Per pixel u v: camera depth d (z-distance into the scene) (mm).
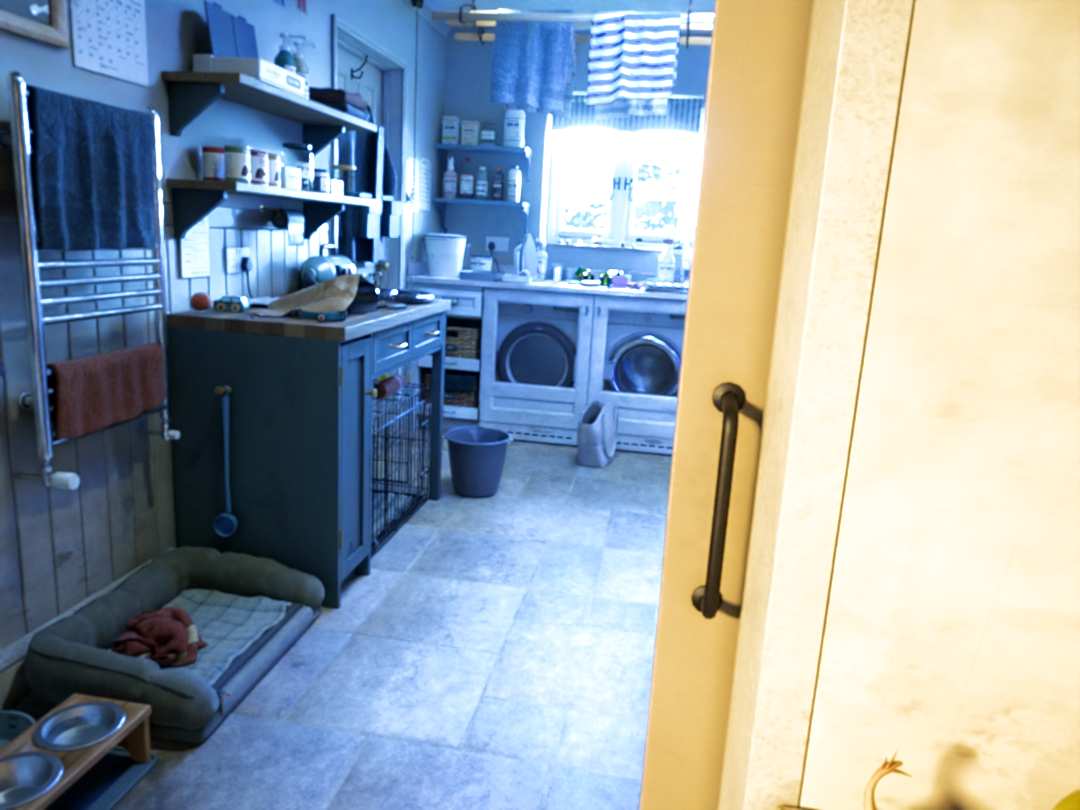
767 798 467
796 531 432
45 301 1800
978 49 372
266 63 2379
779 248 550
